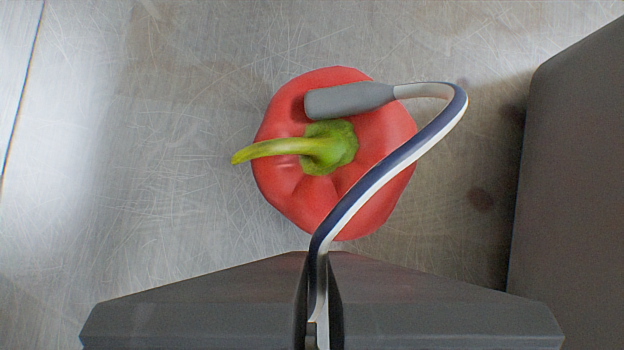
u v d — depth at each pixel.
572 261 0.176
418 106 0.270
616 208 0.154
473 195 0.261
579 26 0.273
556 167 0.202
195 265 0.262
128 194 0.270
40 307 0.262
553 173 0.204
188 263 0.262
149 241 0.265
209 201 0.267
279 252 0.261
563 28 0.274
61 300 0.262
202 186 0.269
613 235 0.153
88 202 0.270
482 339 0.051
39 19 0.289
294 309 0.059
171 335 0.052
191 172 0.270
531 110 0.240
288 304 0.056
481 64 0.272
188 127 0.274
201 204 0.267
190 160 0.271
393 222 0.260
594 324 0.155
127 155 0.273
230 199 0.267
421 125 0.268
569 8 0.275
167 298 0.059
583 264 0.168
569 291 0.174
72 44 0.286
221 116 0.275
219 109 0.275
